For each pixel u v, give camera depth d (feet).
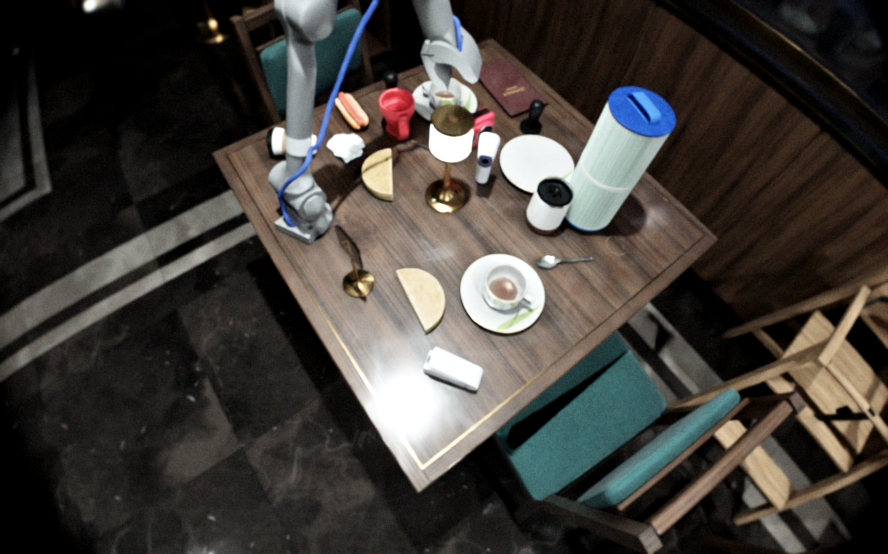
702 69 4.268
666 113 2.430
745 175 4.458
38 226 5.488
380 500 4.352
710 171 4.800
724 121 4.358
